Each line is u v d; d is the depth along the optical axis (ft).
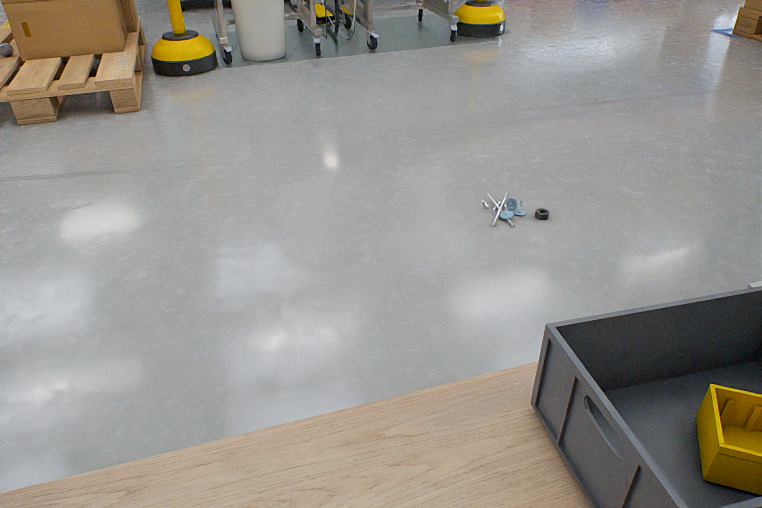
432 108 7.947
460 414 2.898
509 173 6.263
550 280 4.663
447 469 2.637
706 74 8.978
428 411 2.917
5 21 13.059
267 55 9.920
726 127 7.216
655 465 1.993
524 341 4.080
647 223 5.360
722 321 2.847
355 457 2.699
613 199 5.747
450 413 2.904
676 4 13.261
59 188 6.162
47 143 7.181
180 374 3.874
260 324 4.281
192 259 5.004
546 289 4.567
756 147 6.709
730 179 6.058
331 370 3.880
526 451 2.709
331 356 3.990
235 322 4.305
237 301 4.511
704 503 2.421
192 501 2.526
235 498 2.535
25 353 4.068
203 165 6.568
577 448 2.515
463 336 4.134
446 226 5.379
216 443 2.778
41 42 8.541
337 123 7.552
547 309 4.364
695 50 10.096
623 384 2.945
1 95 7.505
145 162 6.664
